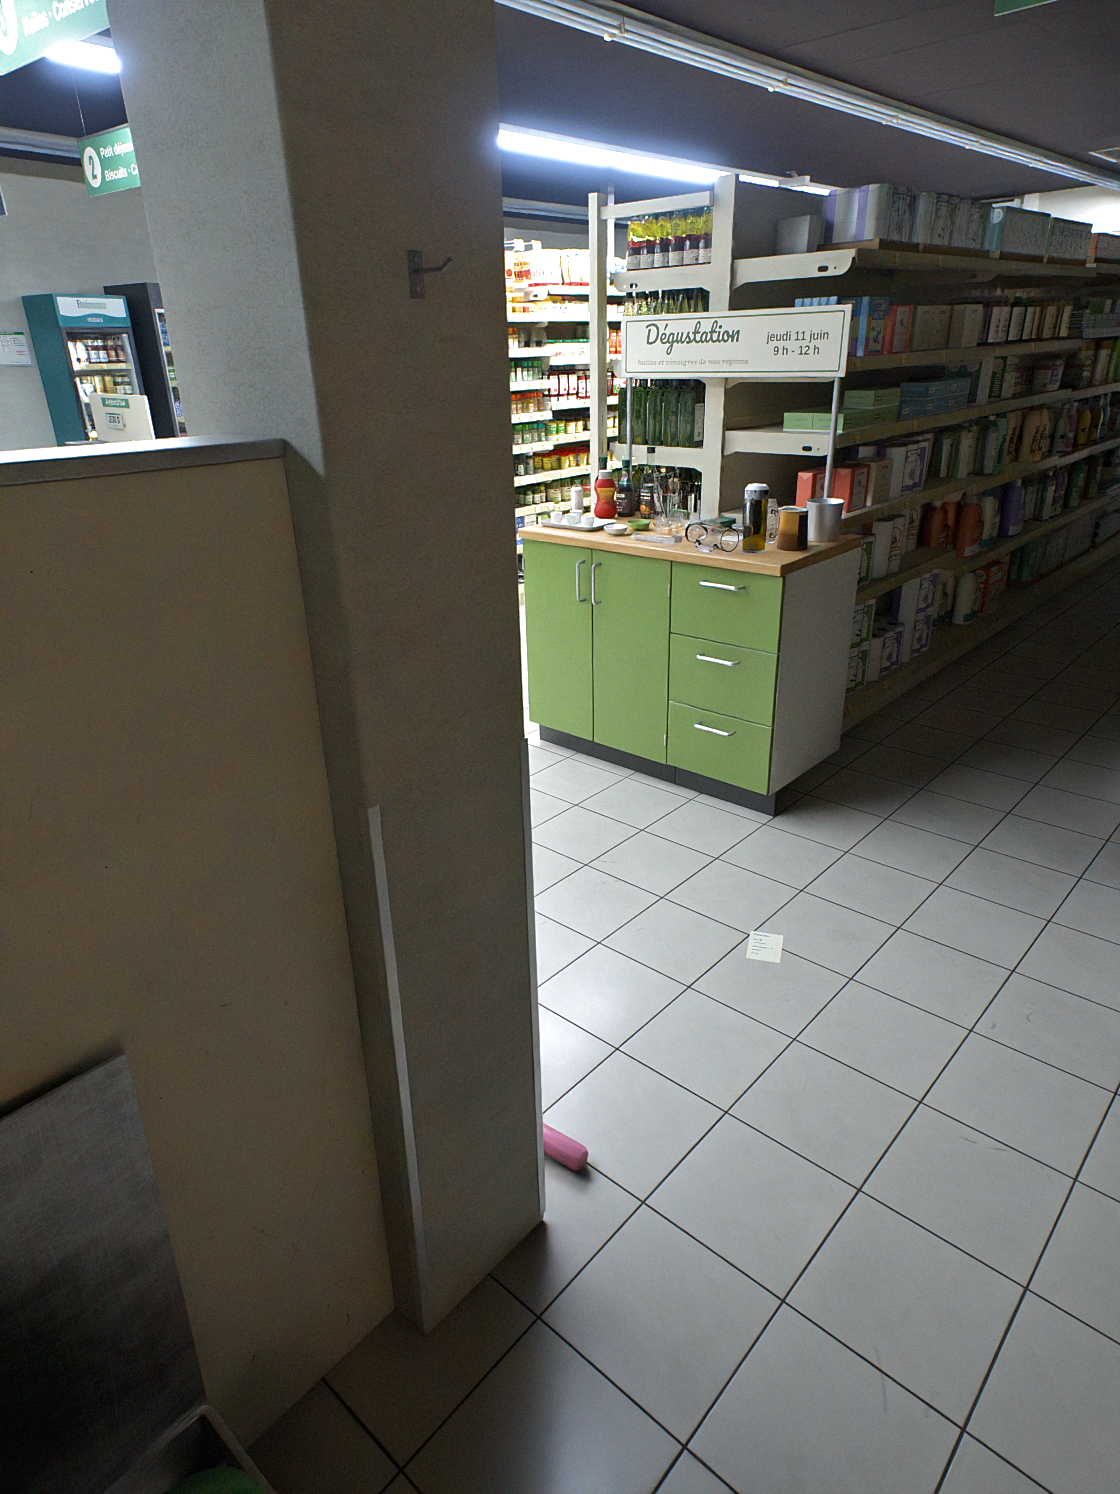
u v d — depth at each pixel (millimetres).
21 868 975
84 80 5621
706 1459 1421
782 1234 1757
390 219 1019
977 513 4572
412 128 1014
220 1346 1355
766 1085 2099
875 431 3436
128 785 1038
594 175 9008
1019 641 5026
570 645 3577
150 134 1056
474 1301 1651
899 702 4247
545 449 5785
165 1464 1282
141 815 1058
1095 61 5861
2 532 886
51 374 8207
